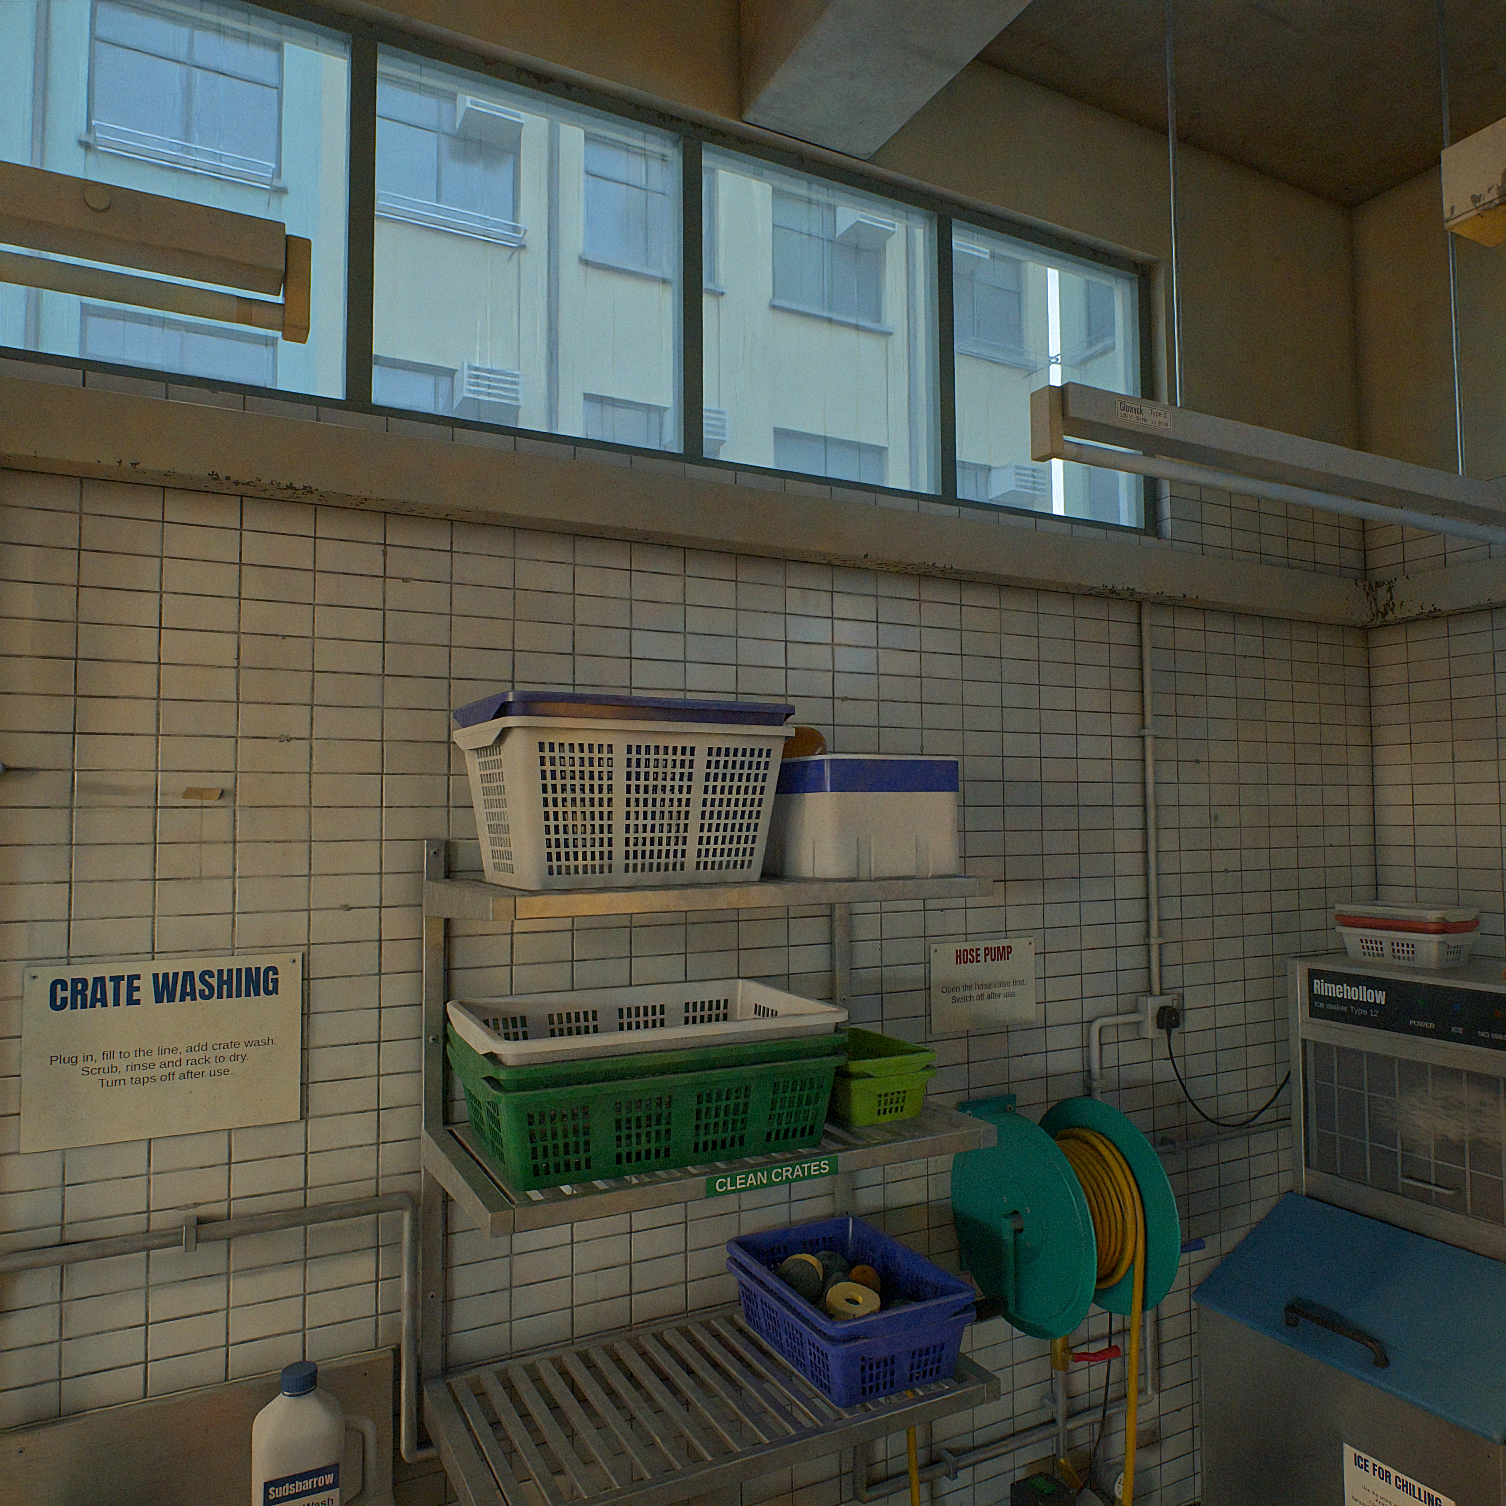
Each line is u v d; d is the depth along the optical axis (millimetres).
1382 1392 1947
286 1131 1560
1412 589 2593
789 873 1630
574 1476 1375
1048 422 1473
